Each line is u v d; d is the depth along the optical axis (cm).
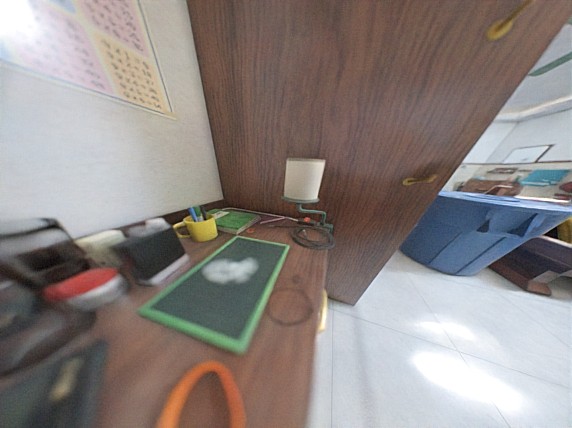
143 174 40.5
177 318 20.4
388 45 31.9
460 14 27.3
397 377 55.6
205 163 58.7
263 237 45.5
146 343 17.8
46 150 26.2
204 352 17.2
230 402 13.7
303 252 38.6
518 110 322.2
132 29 31.8
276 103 44.6
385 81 34.8
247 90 45.4
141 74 34.9
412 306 85.6
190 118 48.6
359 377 55.1
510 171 325.9
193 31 42.3
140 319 20.4
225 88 47.2
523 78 28.5
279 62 39.4
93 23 27.2
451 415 47.5
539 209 75.4
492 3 25.7
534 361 62.8
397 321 76.5
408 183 43.7
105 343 16.9
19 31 21.7
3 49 21.0
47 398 12.8
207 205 63.3
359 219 55.1
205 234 40.1
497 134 362.6
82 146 29.7
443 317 80.0
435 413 47.7
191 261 32.8
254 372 15.8
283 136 48.9
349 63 35.2
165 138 43.2
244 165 59.7
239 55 41.6
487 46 28.0
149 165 41.2
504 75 29.0
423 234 121.6
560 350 67.4
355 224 56.7
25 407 12.3
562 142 266.1
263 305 23.1
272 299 24.6
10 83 22.1
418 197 44.9
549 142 282.8
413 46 30.9
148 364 16.0
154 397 13.8
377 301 87.7
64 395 12.9
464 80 30.9
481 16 26.7
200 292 24.6
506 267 116.2
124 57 31.7
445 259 112.1
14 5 20.9
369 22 31.2
